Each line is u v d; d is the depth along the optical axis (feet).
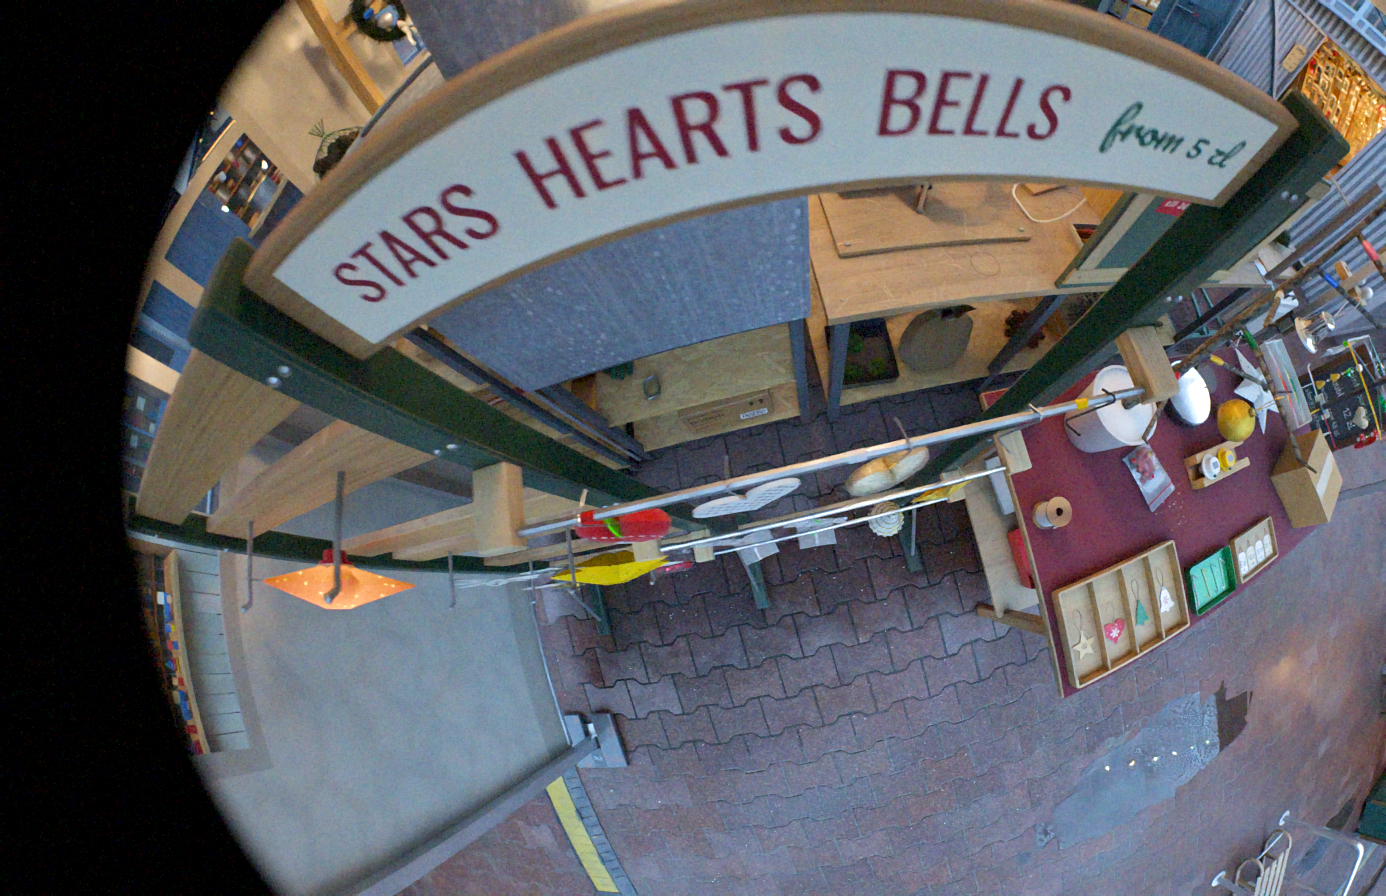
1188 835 4.031
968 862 4.054
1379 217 3.892
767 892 3.793
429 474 2.769
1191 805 4.212
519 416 3.376
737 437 5.317
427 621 2.421
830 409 4.912
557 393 2.929
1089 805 4.303
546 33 0.200
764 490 1.073
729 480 0.911
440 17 0.425
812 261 2.972
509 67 0.194
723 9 0.227
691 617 4.755
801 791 4.285
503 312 1.818
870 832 4.165
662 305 2.322
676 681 4.546
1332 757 4.206
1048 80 0.341
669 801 4.096
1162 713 4.677
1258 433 2.937
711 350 4.095
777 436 5.353
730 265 2.172
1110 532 2.622
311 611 1.209
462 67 0.660
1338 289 0.874
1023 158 0.474
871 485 1.171
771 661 4.696
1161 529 2.650
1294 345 6.711
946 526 5.209
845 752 4.458
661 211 0.442
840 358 3.683
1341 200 4.865
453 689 2.424
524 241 0.393
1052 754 4.522
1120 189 0.557
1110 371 2.394
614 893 3.402
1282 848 3.609
